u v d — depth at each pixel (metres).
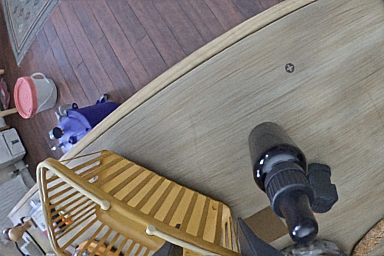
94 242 0.232
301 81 0.133
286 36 0.126
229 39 0.136
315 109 0.136
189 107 0.158
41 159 1.558
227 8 0.888
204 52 0.143
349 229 0.156
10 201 1.296
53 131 0.781
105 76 1.146
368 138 0.130
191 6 0.922
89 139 0.191
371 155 0.132
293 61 0.130
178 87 0.155
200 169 0.172
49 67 1.234
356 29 0.108
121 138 0.181
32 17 1.142
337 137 0.137
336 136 0.137
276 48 0.130
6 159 1.322
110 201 0.104
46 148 1.487
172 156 0.174
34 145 1.533
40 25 1.148
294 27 0.122
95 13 1.036
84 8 1.040
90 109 0.897
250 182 0.165
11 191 1.356
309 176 0.140
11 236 0.231
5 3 1.172
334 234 0.162
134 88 1.126
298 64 0.130
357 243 0.158
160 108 0.164
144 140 0.176
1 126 1.543
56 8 1.079
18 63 1.314
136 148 0.180
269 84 0.139
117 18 1.020
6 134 1.406
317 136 0.141
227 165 0.165
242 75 0.142
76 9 1.052
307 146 0.145
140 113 0.169
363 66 0.116
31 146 1.554
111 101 1.185
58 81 1.247
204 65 0.146
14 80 1.388
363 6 0.100
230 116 0.153
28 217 0.290
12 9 1.170
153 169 0.183
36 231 0.318
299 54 0.127
